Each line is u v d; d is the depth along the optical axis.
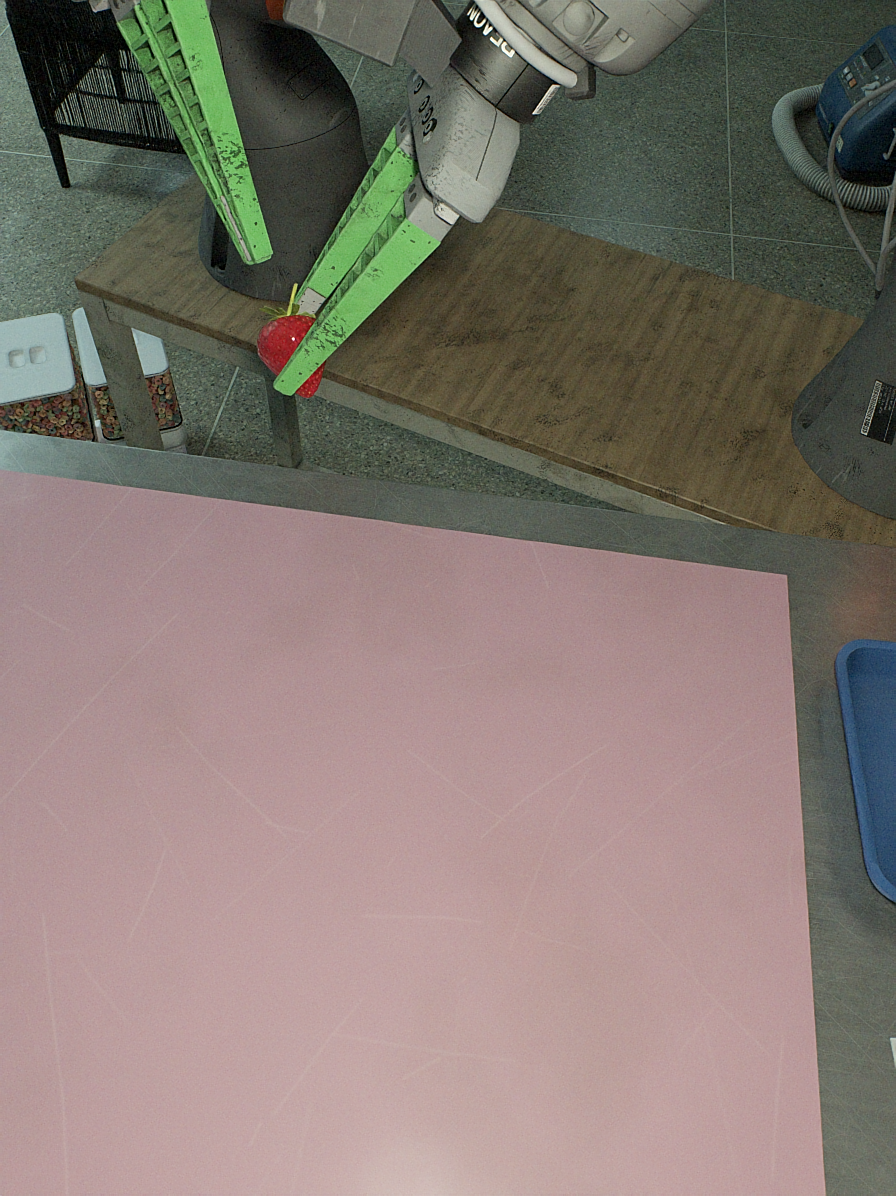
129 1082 0.618
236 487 0.907
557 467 1.097
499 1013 0.648
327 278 0.526
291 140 1.088
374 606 0.832
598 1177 0.596
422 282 1.239
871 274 2.562
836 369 1.050
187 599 0.830
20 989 0.648
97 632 0.809
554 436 1.091
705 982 0.664
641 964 0.669
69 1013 0.640
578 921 0.684
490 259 1.270
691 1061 0.635
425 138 0.422
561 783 0.744
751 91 3.078
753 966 0.671
